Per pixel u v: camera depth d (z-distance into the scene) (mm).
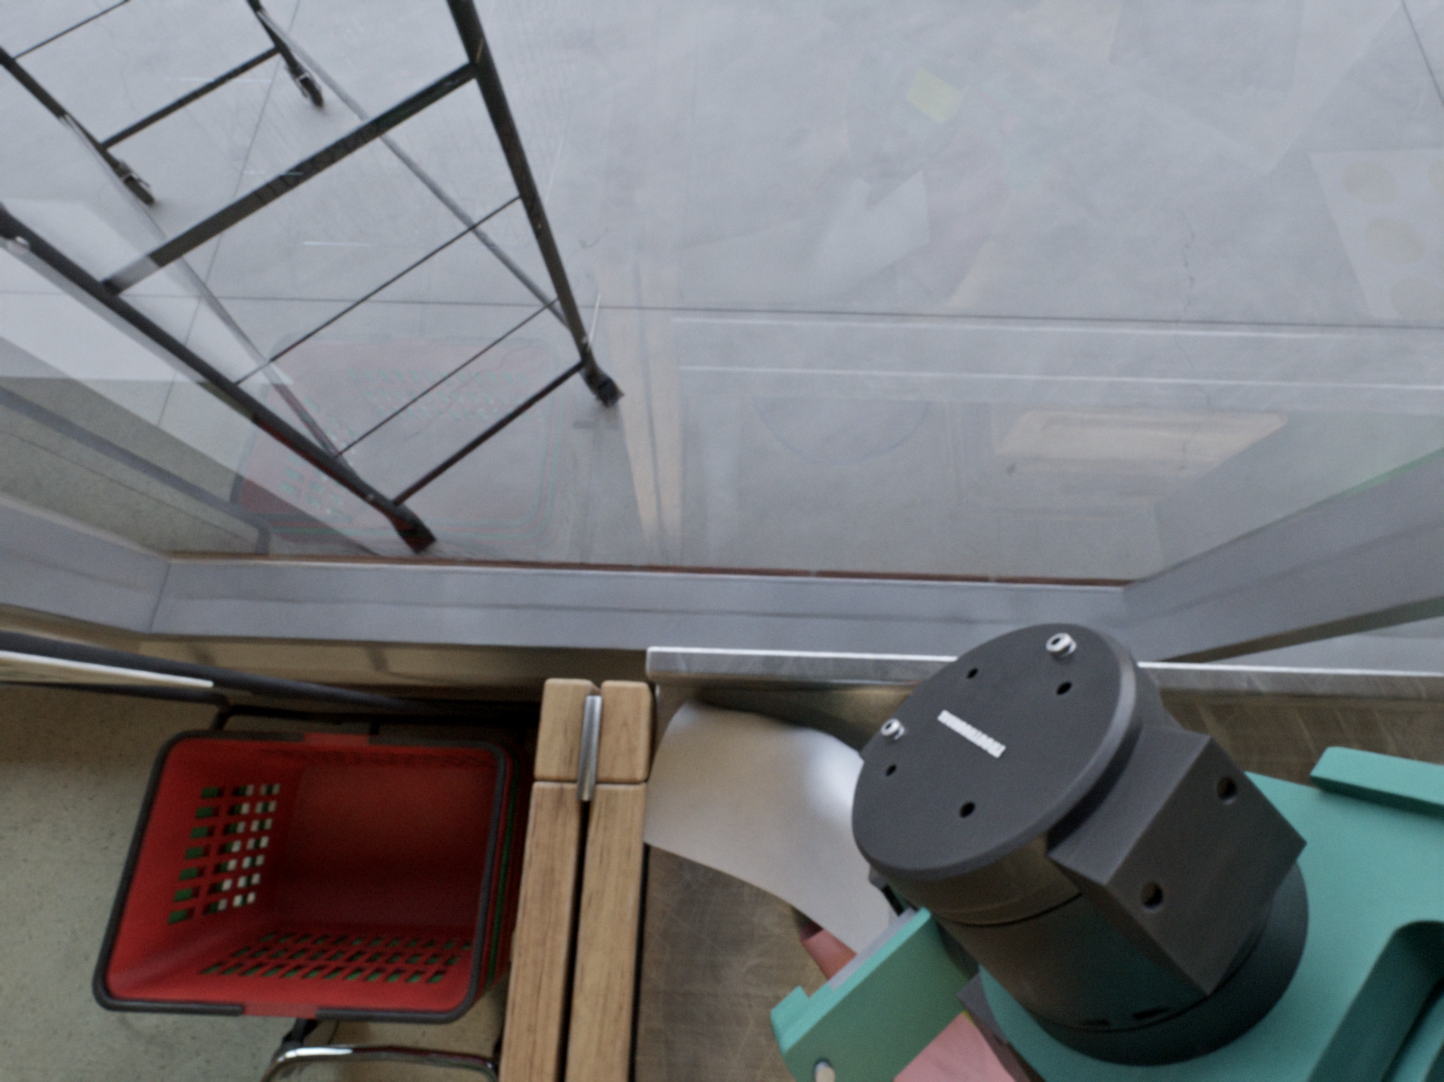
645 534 460
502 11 1789
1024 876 88
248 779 902
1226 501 371
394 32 1766
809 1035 181
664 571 551
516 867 830
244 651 757
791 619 715
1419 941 88
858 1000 185
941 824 101
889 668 322
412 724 1109
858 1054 183
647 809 348
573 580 590
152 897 770
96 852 1153
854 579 555
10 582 576
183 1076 1052
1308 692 317
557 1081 262
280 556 546
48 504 442
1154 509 386
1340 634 505
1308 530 410
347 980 768
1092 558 479
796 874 328
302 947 851
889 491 1354
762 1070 313
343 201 1591
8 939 1112
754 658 323
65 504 441
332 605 722
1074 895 90
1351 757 106
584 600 666
